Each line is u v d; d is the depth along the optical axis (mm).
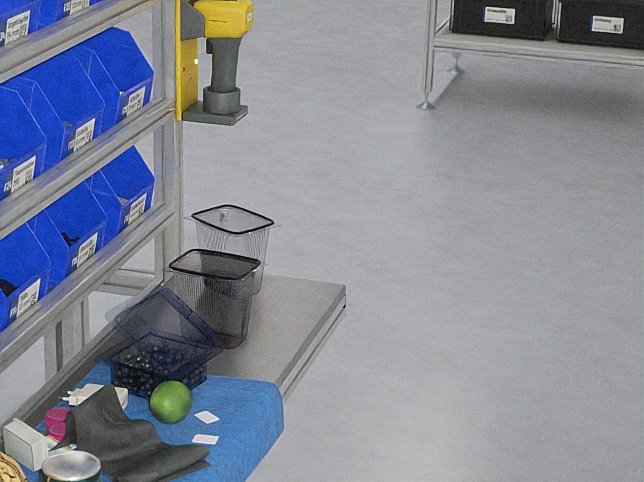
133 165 2503
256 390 2150
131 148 2493
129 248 2362
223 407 2100
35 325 2059
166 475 1895
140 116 2371
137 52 2433
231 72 2467
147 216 2472
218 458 1963
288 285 2537
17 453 1908
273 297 2486
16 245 2146
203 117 2476
